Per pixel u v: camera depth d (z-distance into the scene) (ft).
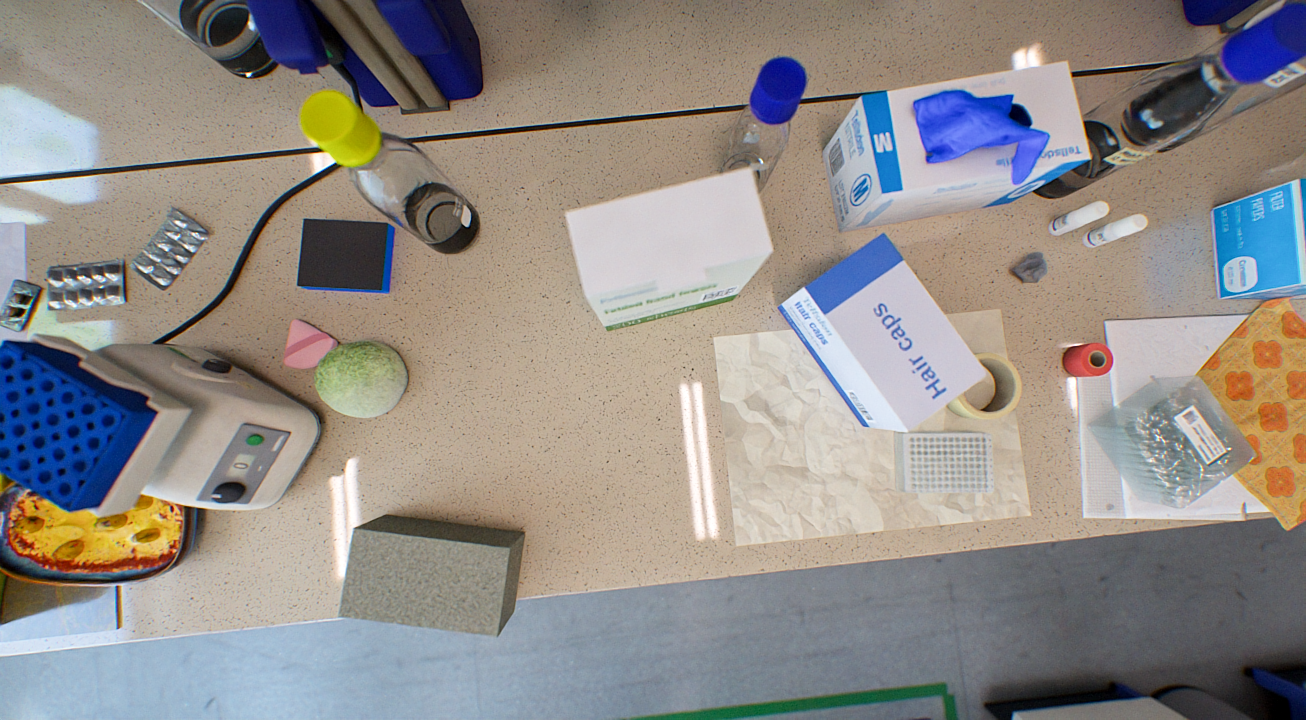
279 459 1.323
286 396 1.403
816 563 1.442
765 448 1.464
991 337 1.489
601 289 0.991
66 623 1.417
